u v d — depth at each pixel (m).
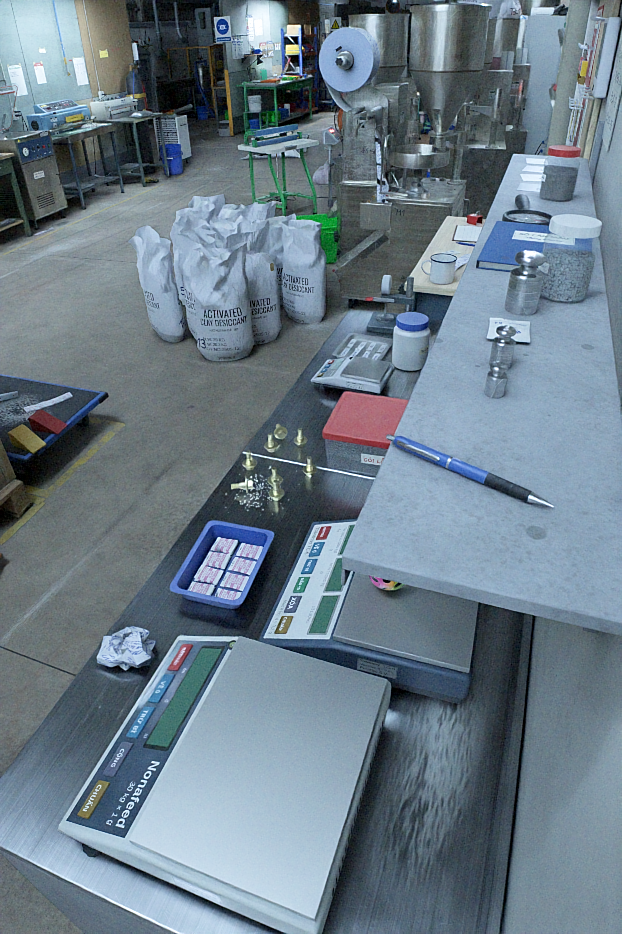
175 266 4.139
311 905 0.592
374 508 0.423
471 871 0.704
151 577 1.107
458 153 3.424
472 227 2.480
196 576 1.092
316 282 3.813
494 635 0.982
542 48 6.074
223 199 4.421
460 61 2.834
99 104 7.132
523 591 0.359
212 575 1.093
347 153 3.514
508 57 4.806
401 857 0.720
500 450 0.473
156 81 11.637
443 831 0.743
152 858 0.643
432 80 2.926
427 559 0.382
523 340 0.619
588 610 0.345
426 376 0.572
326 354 1.804
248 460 1.342
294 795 0.684
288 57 12.241
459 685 0.831
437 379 0.566
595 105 1.505
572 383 0.555
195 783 0.697
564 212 1.033
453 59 2.827
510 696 0.879
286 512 1.241
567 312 0.685
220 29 9.751
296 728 0.751
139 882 0.704
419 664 0.841
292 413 1.544
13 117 6.202
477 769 0.805
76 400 2.914
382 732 0.854
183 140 8.521
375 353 1.797
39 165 5.969
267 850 0.636
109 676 0.939
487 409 0.522
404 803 0.773
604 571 0.369
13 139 5.598
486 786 0.786
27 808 0.776
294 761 0.716
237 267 3.253
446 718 0.868
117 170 7.216
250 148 5.627
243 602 1.054
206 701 0.784
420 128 3.899
